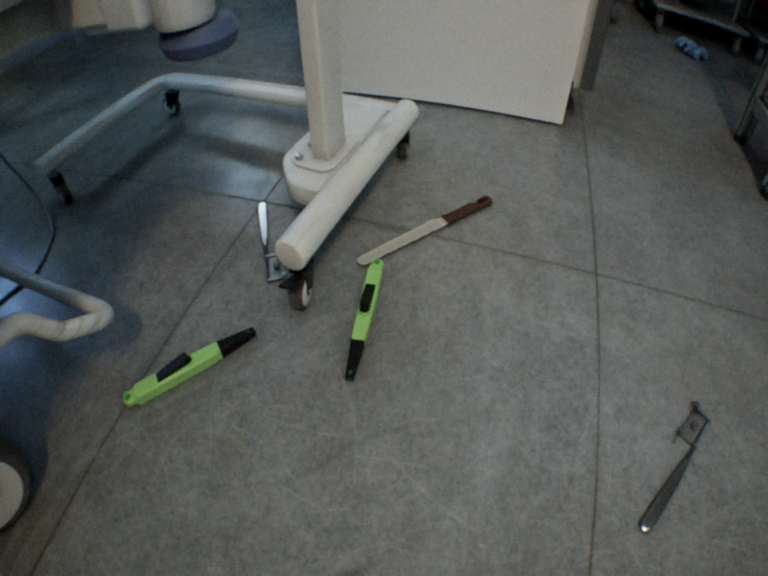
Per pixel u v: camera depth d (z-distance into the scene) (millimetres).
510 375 560
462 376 561
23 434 492
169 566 406
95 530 423
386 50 975
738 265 689
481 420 521
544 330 605
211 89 927
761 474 444
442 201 789
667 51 1464
